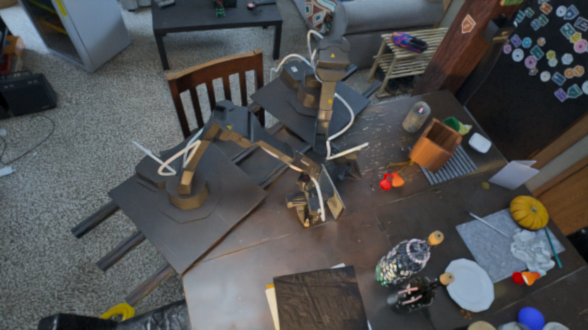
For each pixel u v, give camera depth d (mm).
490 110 2628
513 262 1142
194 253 1002
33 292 1709
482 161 1385
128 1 2948
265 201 1166
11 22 2823
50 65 2598
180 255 994
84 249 1862
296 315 970
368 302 1017
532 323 978
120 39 2698
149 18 3058
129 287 1782
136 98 2513
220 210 1089
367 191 1238
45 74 2541
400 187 1265
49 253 1826
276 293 997
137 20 3023
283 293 1000
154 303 1753
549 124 2203
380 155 1339
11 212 1925
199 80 1347
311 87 1339
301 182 1023
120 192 1082
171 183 1032
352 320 980
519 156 2468
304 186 1020
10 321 1624
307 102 1353
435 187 1284
